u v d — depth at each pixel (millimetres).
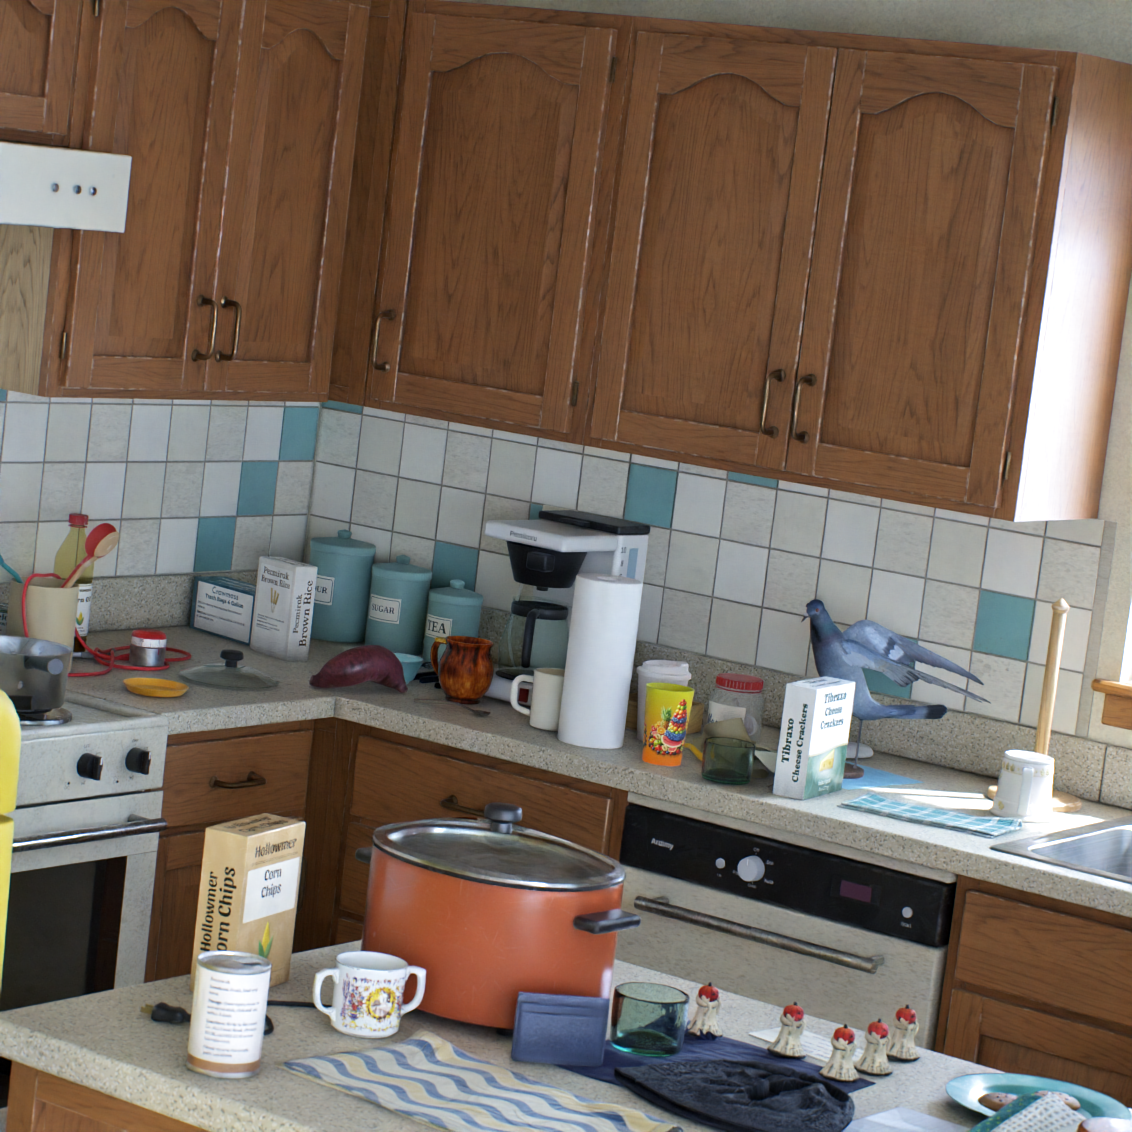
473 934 3446
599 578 5307
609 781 5182
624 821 5201
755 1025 3644
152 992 3482
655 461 5865
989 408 5101
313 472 6354
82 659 5579
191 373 5534
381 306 5822
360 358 5881
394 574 6014
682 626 5842
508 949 3440
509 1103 3214
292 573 5808
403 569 6027
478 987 3449
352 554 6095
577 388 5586
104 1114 3254
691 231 5424
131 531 5945
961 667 5342
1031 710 5431
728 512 5776
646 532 5733
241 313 5552
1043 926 4765
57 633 5371
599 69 5522
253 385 5671
